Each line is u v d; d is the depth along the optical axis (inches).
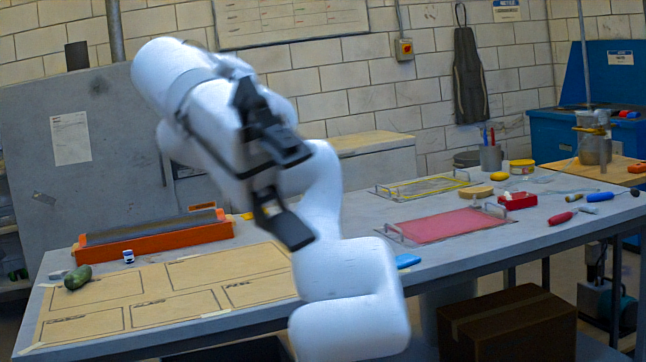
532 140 190.17
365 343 35.12
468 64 202.87
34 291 75.33
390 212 93.26
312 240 22.82
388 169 171.56
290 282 69.63
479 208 88.23
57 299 71.50
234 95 21.89
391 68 195.96
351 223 90.18
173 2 171.85
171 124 25.27
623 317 101.04
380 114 197.04
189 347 62.63
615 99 186.16
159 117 138.39
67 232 135.13
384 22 192.98
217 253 83.62
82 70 133.34
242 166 22.17
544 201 87.63
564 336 89.48
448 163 207.28
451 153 207.11
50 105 129.86
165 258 84.15
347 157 167.98
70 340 58.97
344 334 35.01
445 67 201.90
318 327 35.14
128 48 169.82
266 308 63.43
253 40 180.40
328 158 42.20
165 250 87.75
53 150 131.55
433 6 197.45
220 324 62.11
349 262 38.12
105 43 167.69
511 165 106.39
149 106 137.28
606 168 101.81
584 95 195.67
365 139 177.50
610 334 97.33
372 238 39.38
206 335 63.03
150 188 140.06
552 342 89.02
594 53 191.12
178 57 26.10
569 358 90.58
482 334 86.53
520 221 80.13
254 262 78.07
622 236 93.62
